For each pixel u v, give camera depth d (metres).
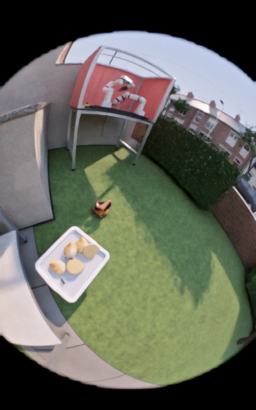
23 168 0.439
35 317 0.259
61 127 1.438
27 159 0.422
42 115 0.487
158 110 1.239
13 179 0.426
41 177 0.628
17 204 0.564
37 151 0.483
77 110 0.822
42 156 0.744
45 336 0.190
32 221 0.788
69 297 0.472
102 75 0.834
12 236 0.493
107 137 2.205
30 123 0.281
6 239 0.451
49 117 1.123
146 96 1.301
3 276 0.292
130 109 1.685
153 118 1.373
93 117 1.629
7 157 0.304
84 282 0.570
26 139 0.332
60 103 1.024
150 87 1.139
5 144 0.242
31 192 0.600
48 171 1.317
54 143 1.609
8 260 0.385
